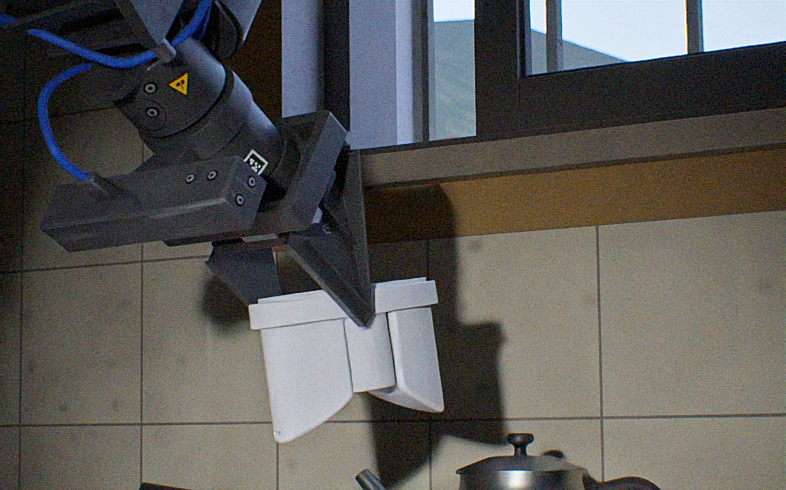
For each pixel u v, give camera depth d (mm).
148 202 858
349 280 963
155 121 882
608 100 1380
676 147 1241
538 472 1092
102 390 1548
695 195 1257
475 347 1338
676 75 1349
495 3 1447
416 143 1469
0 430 1615
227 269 966
